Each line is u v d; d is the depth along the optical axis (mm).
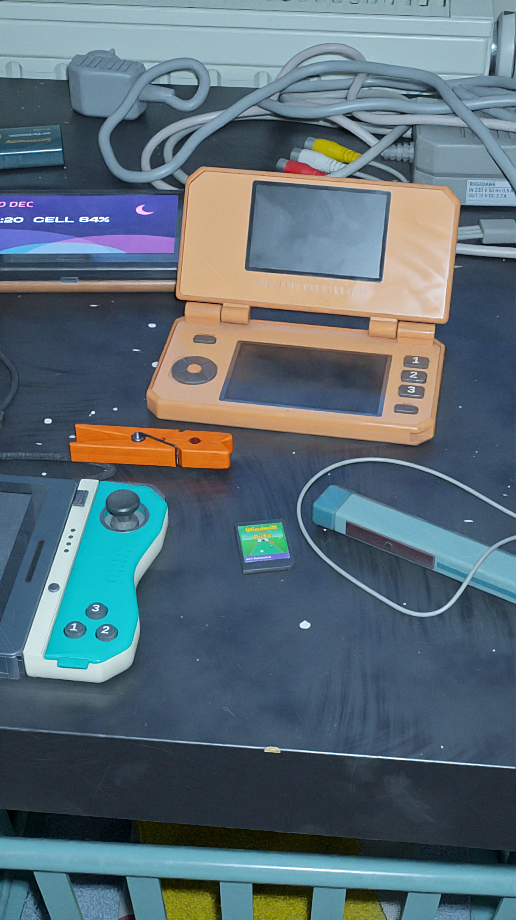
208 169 728
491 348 738
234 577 612
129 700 560
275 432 687
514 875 753
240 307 732
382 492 653
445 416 695
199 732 548
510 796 545
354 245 722
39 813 1064
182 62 915
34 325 756
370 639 584
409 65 954
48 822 1051
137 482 659
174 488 656
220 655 578
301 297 727
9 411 700
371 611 596
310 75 891
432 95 958
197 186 730
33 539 609
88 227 798
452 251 714
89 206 815
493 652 579
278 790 557
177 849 766
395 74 861
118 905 994
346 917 966
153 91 919
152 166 885
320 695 562
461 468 666
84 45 968
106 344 742
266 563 615
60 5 952
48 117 936
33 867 766
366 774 545
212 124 867
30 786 571
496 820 555
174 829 1016
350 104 849
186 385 698
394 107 845
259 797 561
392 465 668
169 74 977
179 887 983
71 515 620
